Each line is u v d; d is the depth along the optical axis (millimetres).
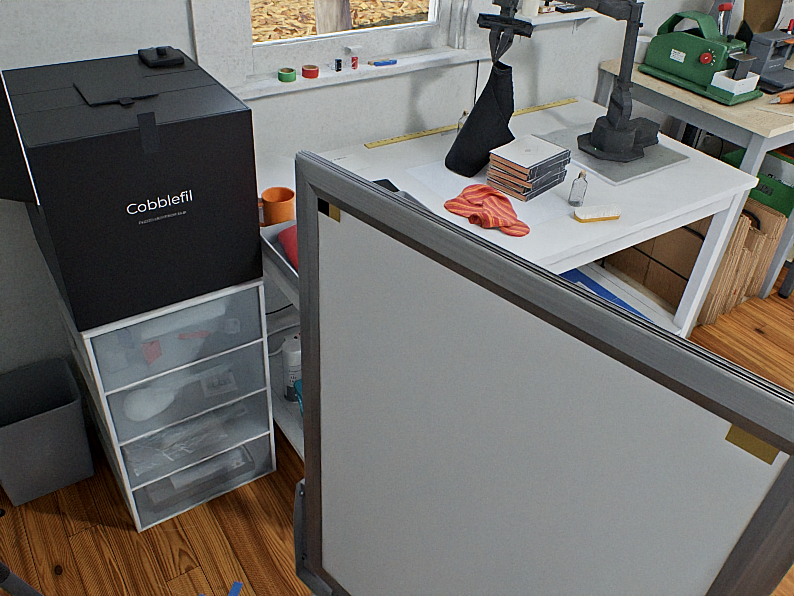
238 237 1530
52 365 1917
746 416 564
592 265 2735
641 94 2495
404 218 755
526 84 2429
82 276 1368
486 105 1919
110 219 1338
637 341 610
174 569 1773
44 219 1300
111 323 1468
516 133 2267
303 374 1065
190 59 1594
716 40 2269
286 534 1874
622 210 1886
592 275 2678
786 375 2530
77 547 1806
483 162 1994
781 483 570
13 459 1785
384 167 2008
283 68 1864
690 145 3106
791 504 569
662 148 2210
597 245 1777
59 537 1826
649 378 619
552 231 1772
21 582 1001
